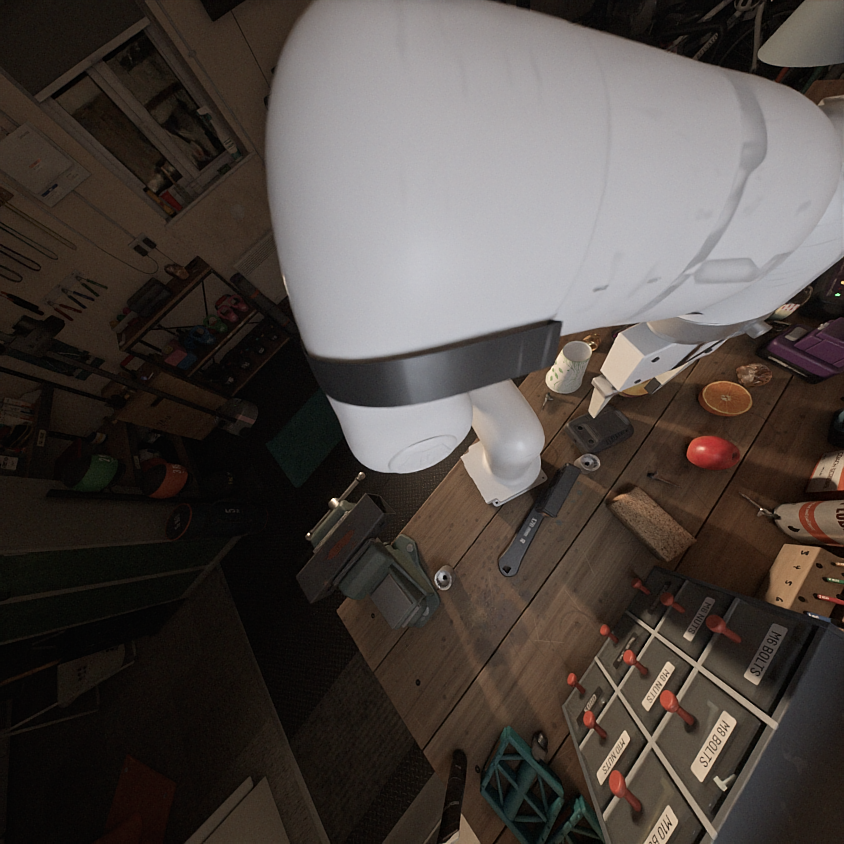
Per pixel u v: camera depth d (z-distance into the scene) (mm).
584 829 301
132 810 1220
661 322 181
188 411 2041
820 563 308
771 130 58
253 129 1697
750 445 416
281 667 1301
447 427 112
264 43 1512
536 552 443
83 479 1051
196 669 1431
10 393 1542
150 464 1820
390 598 398
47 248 1365
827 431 390
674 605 292
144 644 1601
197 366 1920
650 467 443
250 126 1678
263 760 1158
